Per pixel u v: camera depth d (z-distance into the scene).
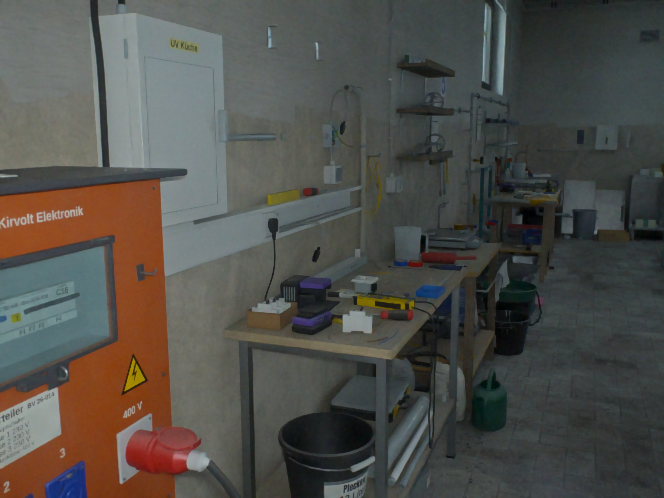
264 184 2.162
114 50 1.360
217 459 1.985
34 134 1.257
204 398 1.893
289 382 2.450
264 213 2.040
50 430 0.938
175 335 1.738
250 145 2.057
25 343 0.947
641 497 2.587
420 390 3.515
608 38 8.845
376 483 1.854
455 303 2.783
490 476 2.749
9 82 1.198
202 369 1.874
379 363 1.790
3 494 0.867
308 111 2.460
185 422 1.808
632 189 8.623
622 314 5.177
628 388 3.686
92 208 0.990
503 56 7.587
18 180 0.863
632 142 8.942
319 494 1.933
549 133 9.316
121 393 1.080
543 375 3.887
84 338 1.041
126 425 1.097
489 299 4.077
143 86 1.364
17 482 0.888
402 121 3.687
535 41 9.188
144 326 1.127
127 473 1.098
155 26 1.389
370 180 3.211
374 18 3.123
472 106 5.365
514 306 4.493
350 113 2.894
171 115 1.461
